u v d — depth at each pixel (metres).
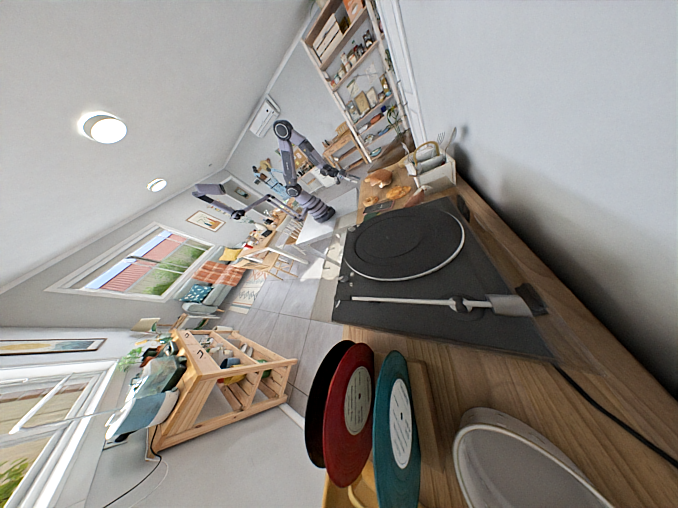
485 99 0.273
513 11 0.173
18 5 0.624
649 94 0.107
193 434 0.706
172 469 0.580
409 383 0.236
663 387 0.167
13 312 1.815
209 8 1.117
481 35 0.230
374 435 0.138
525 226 0.297
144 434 0.703
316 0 1.694
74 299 2.130
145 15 0.908
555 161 0.191
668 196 0.116
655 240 0.131
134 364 1.318
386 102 2.658
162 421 0.662
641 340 0.171
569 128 0.163
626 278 0.163
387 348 0.312
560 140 0.176
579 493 0.140
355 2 1.694
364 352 0.269
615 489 0.137
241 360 1.153
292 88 2.645
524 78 0.190
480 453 0.180
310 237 1.062
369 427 0.216
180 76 1.363
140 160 1.820
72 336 1.754
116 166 1.630
